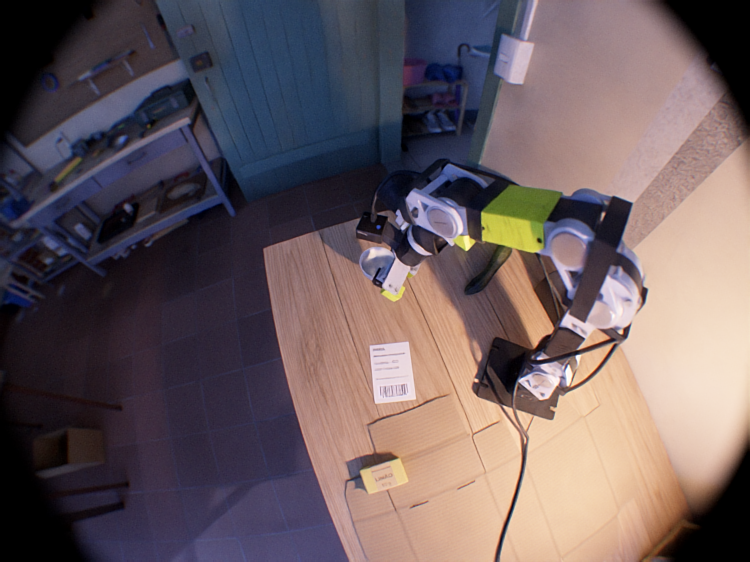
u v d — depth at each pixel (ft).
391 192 1.230
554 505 1.164
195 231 5.981
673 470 1.105
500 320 1.805
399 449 1.437
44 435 2.699
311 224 5.853
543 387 1.206
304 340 1.782
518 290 1.907
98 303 5.085
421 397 1.592
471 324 1.801
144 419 3.829
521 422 1.468
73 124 3.467
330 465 1.403
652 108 0.903
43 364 4.184
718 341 0.857
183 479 3.367
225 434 3.836
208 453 3.648
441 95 6.741
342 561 2.859
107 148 3.544
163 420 3.860
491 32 5.226
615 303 0.617
